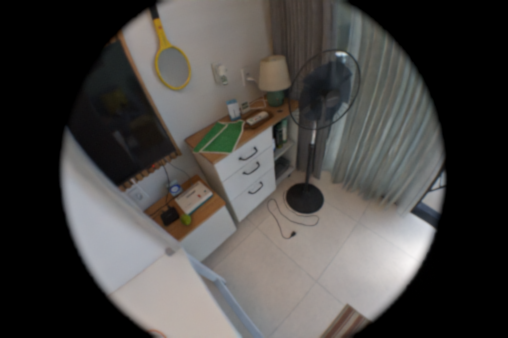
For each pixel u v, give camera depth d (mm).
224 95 1138
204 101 1060
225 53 994
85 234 404
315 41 928
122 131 672
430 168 898
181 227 976
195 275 598
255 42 1091
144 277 607
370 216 1359
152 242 595
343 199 1516
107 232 454
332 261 1177
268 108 1205
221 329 468
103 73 523
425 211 1264
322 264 1175
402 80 796
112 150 675
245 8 918
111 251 490
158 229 552
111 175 716
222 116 1209
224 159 940
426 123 873
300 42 981
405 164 1128
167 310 518
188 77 895
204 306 521
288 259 1240
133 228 513
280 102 1173
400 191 1143
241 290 1135
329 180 1688
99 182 358
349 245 1232
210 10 802
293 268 1190
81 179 348
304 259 1222
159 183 1109
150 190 1085
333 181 1593
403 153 1046
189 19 763
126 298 548
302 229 1385
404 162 1130
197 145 996
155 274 613
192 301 536
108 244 472
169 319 496
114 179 734
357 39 895
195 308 519
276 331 932
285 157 1710
